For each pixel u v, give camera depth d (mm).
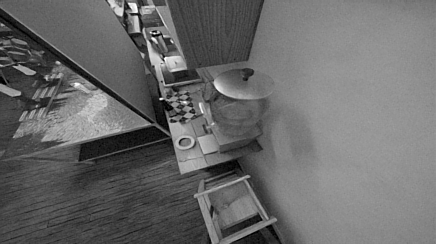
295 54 287
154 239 1104
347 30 192
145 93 1145
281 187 655
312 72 267
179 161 690
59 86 1357
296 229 691
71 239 1104
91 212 1220
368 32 173
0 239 1103
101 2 1119
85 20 681
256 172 989
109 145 1429
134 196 1303
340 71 220
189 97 1014
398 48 156
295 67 300
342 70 217
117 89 673
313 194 429
